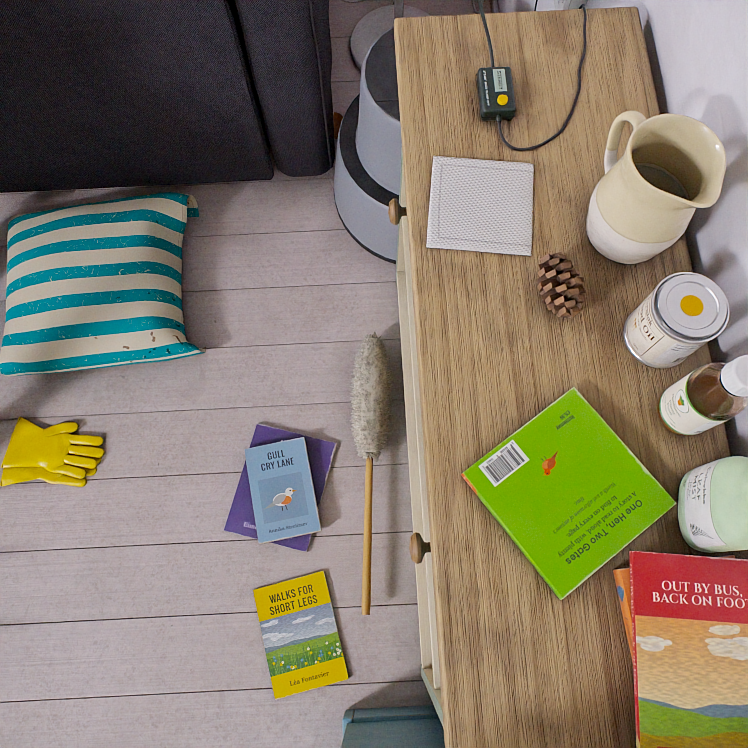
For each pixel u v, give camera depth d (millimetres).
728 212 701
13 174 1519
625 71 827
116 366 1513
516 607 645
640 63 831
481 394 708
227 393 1492
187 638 1343
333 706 1303
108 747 1287
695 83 756
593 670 628
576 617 642
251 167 1539
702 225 756
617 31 845
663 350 672
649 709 589
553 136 797
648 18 868
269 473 1403
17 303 1445
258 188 1645
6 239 1611
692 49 759
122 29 1151
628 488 664
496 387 710
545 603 646
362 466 1441
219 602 1362
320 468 1429
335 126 1683
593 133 801
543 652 633
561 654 633
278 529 1369
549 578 640
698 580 620
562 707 619
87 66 1221
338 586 1369
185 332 1536
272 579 1374
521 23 851
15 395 1496
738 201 681
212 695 1312
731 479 580
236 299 1558
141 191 1646
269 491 1392
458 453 690
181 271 1541
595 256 754
